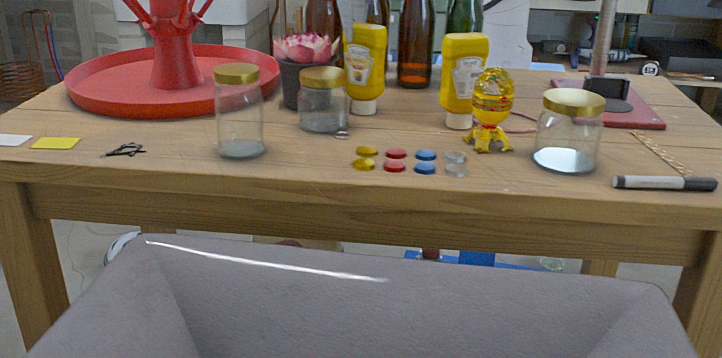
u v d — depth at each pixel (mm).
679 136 974
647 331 666
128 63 1289
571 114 805
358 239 906
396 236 896
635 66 2524
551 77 1257
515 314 716
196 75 1155
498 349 698
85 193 930
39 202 947
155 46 1124
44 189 936
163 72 1126
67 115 1020
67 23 3149
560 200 783
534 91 1171
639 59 2628
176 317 749
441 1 2288
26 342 1052
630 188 804
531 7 2258
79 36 3093
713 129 1005
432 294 734
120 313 697
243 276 767
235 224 920
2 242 963
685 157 898
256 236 1340
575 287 736
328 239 912
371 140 939
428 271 759
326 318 728
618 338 679
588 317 713
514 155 895
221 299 756
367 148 894
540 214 794
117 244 2027
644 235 848
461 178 824
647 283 741
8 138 923
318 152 895
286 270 768
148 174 839
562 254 876
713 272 836
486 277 750
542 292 732
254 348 729
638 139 958
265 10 2927
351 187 810
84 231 2225
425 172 832
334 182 811
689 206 765
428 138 949
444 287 740
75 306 687
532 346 699
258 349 728
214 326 747
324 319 728
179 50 1121
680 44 2694
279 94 1131
